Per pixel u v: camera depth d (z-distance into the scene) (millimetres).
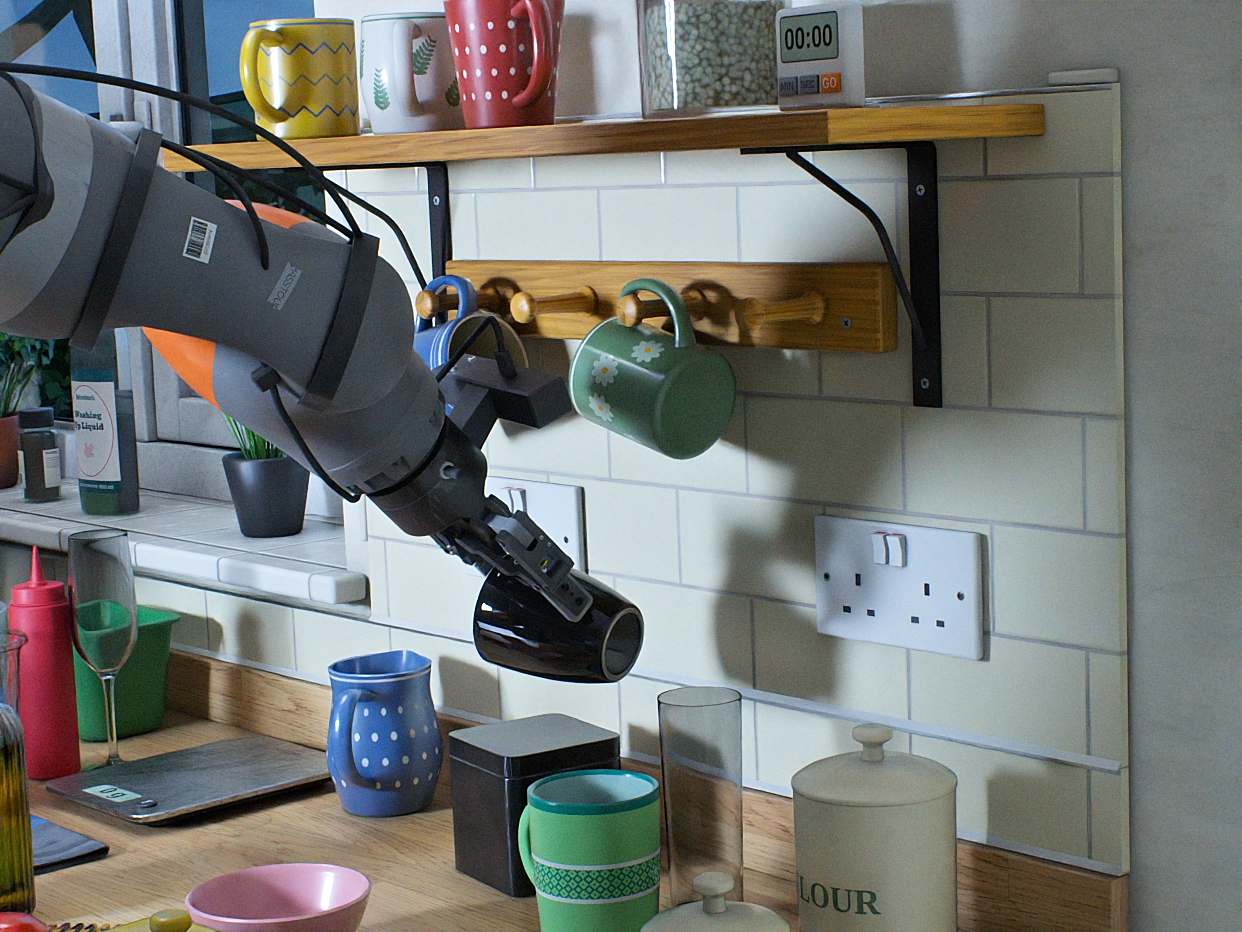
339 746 1852
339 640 2111
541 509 1860
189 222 1332
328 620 2120
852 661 1641
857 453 1613
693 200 1703
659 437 1623
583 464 1830
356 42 1998
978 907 1567
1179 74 1396
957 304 1532
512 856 1683
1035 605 1514
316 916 1507
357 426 1452
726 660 1736
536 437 1869
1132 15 1415
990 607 1542
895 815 1437
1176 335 1419
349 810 1918
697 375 1630
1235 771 1426
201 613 2282
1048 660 1511
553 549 1531
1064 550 1491
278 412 1396
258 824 1904
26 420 2597
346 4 2002
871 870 1442
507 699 1938
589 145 1479
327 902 1604
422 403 1480
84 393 2483
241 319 1345
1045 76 1468
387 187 1975
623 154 1753
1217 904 1447
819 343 1599
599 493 1820
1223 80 1374
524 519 1514
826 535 1632
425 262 1949
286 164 1731
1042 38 1466
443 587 1985
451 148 1583
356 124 1831
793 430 1656
